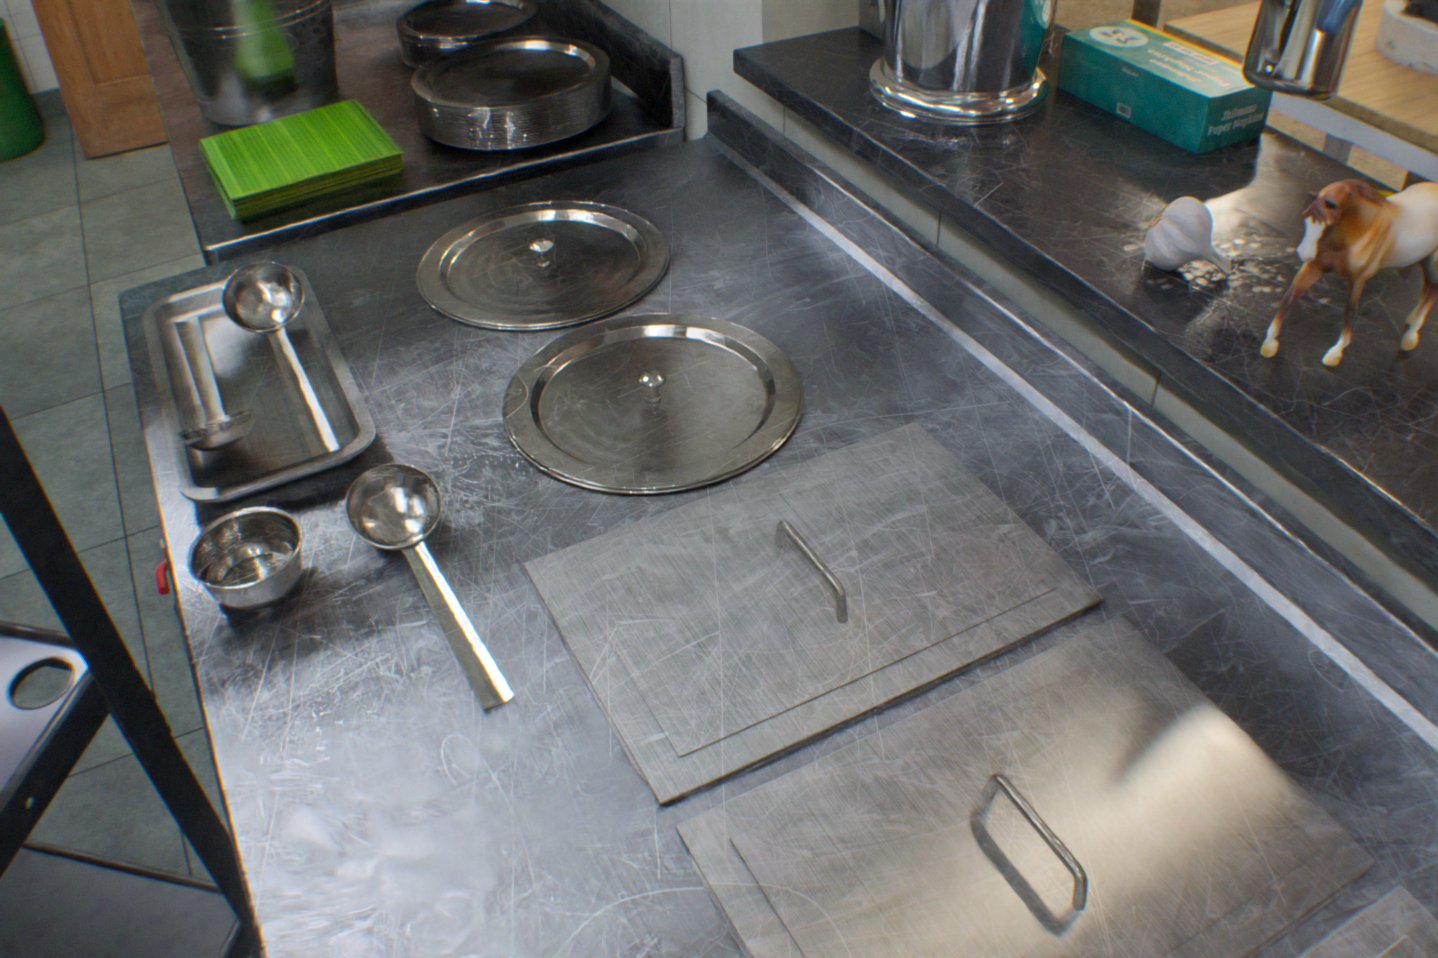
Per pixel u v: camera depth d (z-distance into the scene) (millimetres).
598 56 1598
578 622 832
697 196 1342
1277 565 829
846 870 674
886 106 1162
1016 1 1052
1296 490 824
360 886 676
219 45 1533
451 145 1518
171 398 1023
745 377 1071
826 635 816
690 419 1024
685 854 693
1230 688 779
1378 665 767
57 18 3290
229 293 1130
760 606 839
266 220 1393
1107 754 732
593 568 871
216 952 1342
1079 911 648
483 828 708
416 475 920
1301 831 681
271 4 1517
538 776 738
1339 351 808
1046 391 1018
